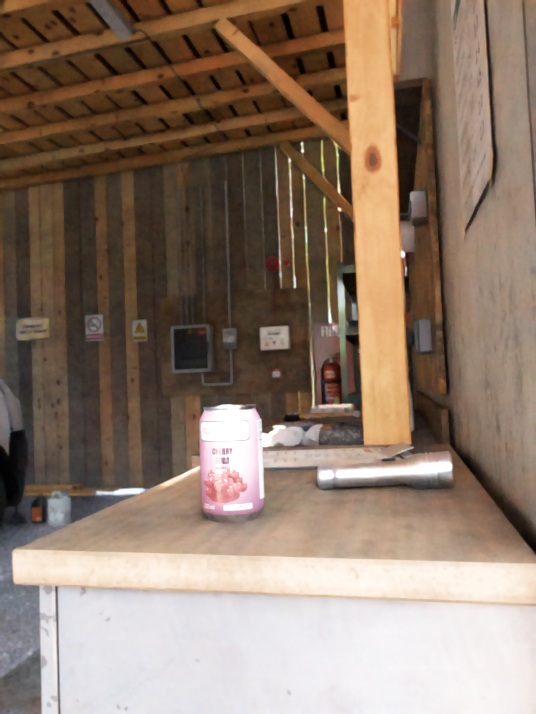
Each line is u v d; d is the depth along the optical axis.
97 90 4.411
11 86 4.424
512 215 0.597
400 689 0.449
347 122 5.492
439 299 1.455
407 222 2.105
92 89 4.420
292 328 5.612
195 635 0.486
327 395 5.371
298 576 0.454
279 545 0.493
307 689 0.464
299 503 0.659
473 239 0.886
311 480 0.808
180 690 0.488
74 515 5.058
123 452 5.980
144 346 5.969
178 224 5.947
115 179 6.108
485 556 0.441
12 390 6.291
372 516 0.583
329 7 3.767
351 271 3.573
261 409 5.674
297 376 5.585
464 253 1.003
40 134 5.091
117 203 6.093
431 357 1.703
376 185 1.281
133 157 5.969
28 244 6.311
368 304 1.275
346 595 0.445
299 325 5.598
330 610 0.463
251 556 0.466
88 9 3.594
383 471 0.716
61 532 0.568
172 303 5.895
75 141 5.502
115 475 5.991
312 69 4.529
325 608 0.463
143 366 5.964
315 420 2.633
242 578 0.464
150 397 5.935
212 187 5.866
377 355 1.267
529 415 0.564
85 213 6.172
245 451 0.580
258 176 5.763
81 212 6.183
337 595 0.447
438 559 0.438
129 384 5.992
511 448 0.664
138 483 5.932
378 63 1.289
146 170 6.033
